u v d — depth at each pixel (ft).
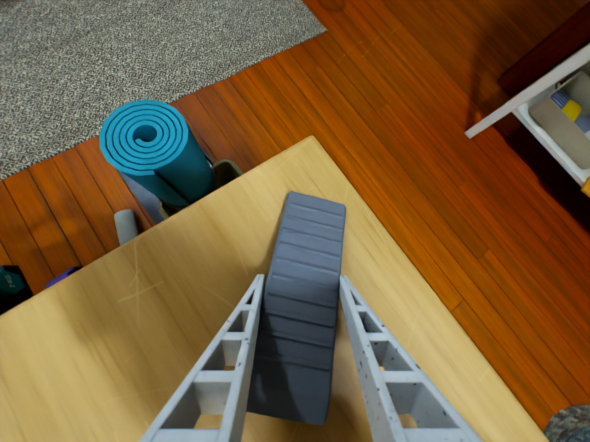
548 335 3.052
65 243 2.597
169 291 0.427
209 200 0.476
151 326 0.410
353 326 0.324
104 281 0.418
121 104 3.057
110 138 0.888
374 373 0.249
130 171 0.867
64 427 0.363
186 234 0.455
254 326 0.316
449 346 0.467
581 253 3.420
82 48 3.181
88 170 2.818
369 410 0.255
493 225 3.346
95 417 0.370
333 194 0.514
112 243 2.657
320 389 0.334
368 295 0.471
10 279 1.362
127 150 0.885
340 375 0.429
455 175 3.470
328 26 3.862
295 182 0.510
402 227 3.159
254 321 0.317
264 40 3.605
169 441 0.190
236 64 3.434
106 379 0.384
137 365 0.394
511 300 3.104
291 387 0.329
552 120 2.986
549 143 3.080
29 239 2.562
